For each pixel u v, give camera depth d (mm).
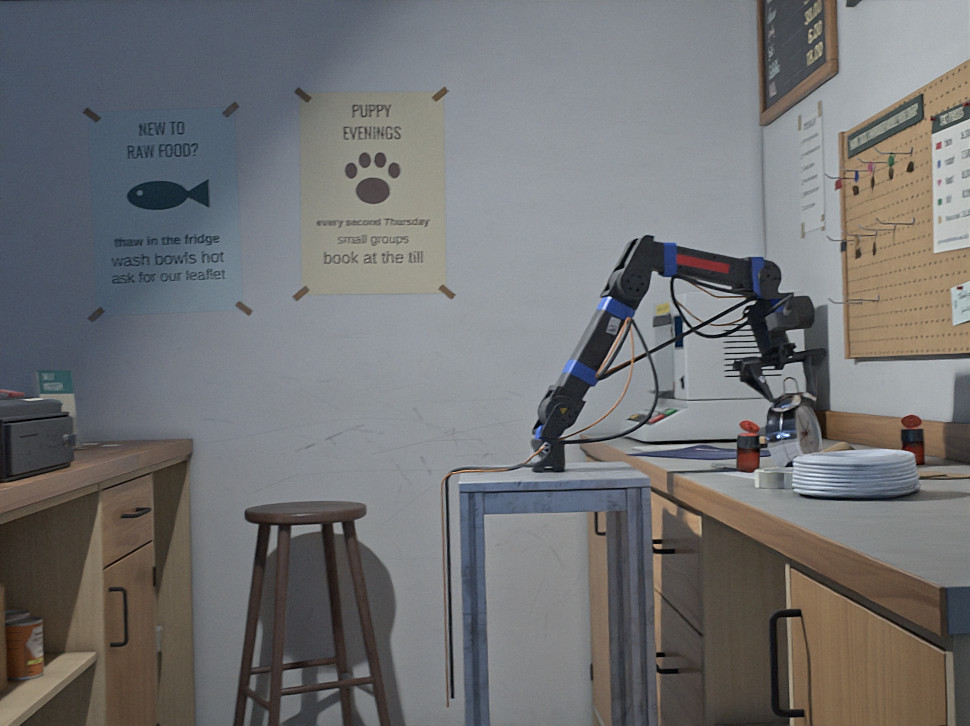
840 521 1549
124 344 3772
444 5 3816
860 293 2930
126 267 3773
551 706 3806
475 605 2129
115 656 2866
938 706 1136
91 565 2765
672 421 3180
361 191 3801
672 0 3841
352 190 3800
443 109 3812
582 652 3811
